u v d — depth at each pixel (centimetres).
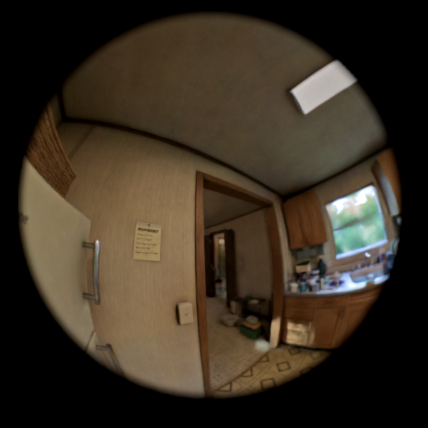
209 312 191.1
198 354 32.0
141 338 24.9
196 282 52.9
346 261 70.2
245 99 48.0
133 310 31.0
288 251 128.6
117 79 25.1
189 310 41.8
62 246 10.2
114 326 21.4
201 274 55.9
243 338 95.4
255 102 49.0
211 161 95.0
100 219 37.7
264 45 15.8
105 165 44.9
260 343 76.1
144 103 45.2
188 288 50.1
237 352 67.7
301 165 98.8
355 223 72.9
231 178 102.5
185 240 59.5
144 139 64.3
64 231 11.5
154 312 35.8
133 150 57.5
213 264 325.8
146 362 16.6
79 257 16.8
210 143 81.5
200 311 46.4
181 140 77.0
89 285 24.1
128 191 50.0
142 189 54.9
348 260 68.0
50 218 7.2
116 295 30.0
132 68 23.1
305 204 121.9
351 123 33.1
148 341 25.7
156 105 48.5
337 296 42.8
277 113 53.1
